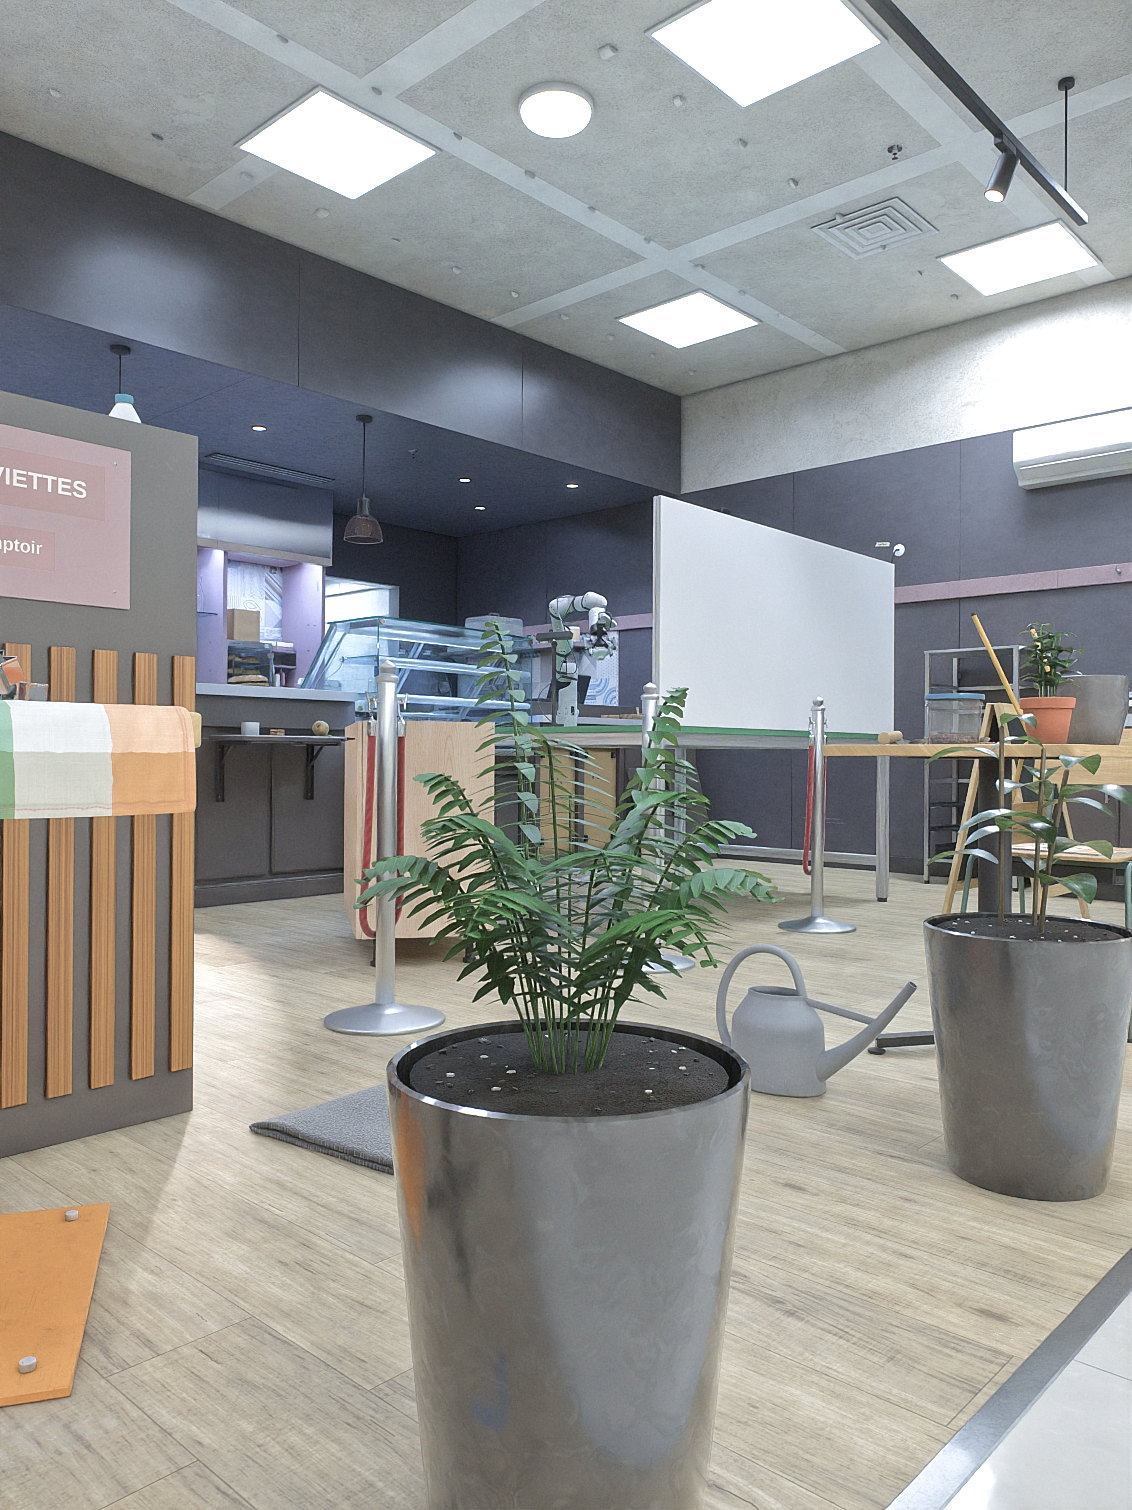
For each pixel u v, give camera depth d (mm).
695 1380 941
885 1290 1467
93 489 2032
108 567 2053
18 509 1935
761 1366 1282
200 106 4412
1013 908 5211
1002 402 6368
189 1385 1236
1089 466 5902
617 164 4824
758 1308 1416
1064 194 4150
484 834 938
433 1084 980
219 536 7257
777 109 4406
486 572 9322
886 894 5427
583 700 7719
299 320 5637
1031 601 6247
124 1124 2083
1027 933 1837
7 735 700
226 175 4936
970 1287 1476
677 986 3395
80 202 4833
